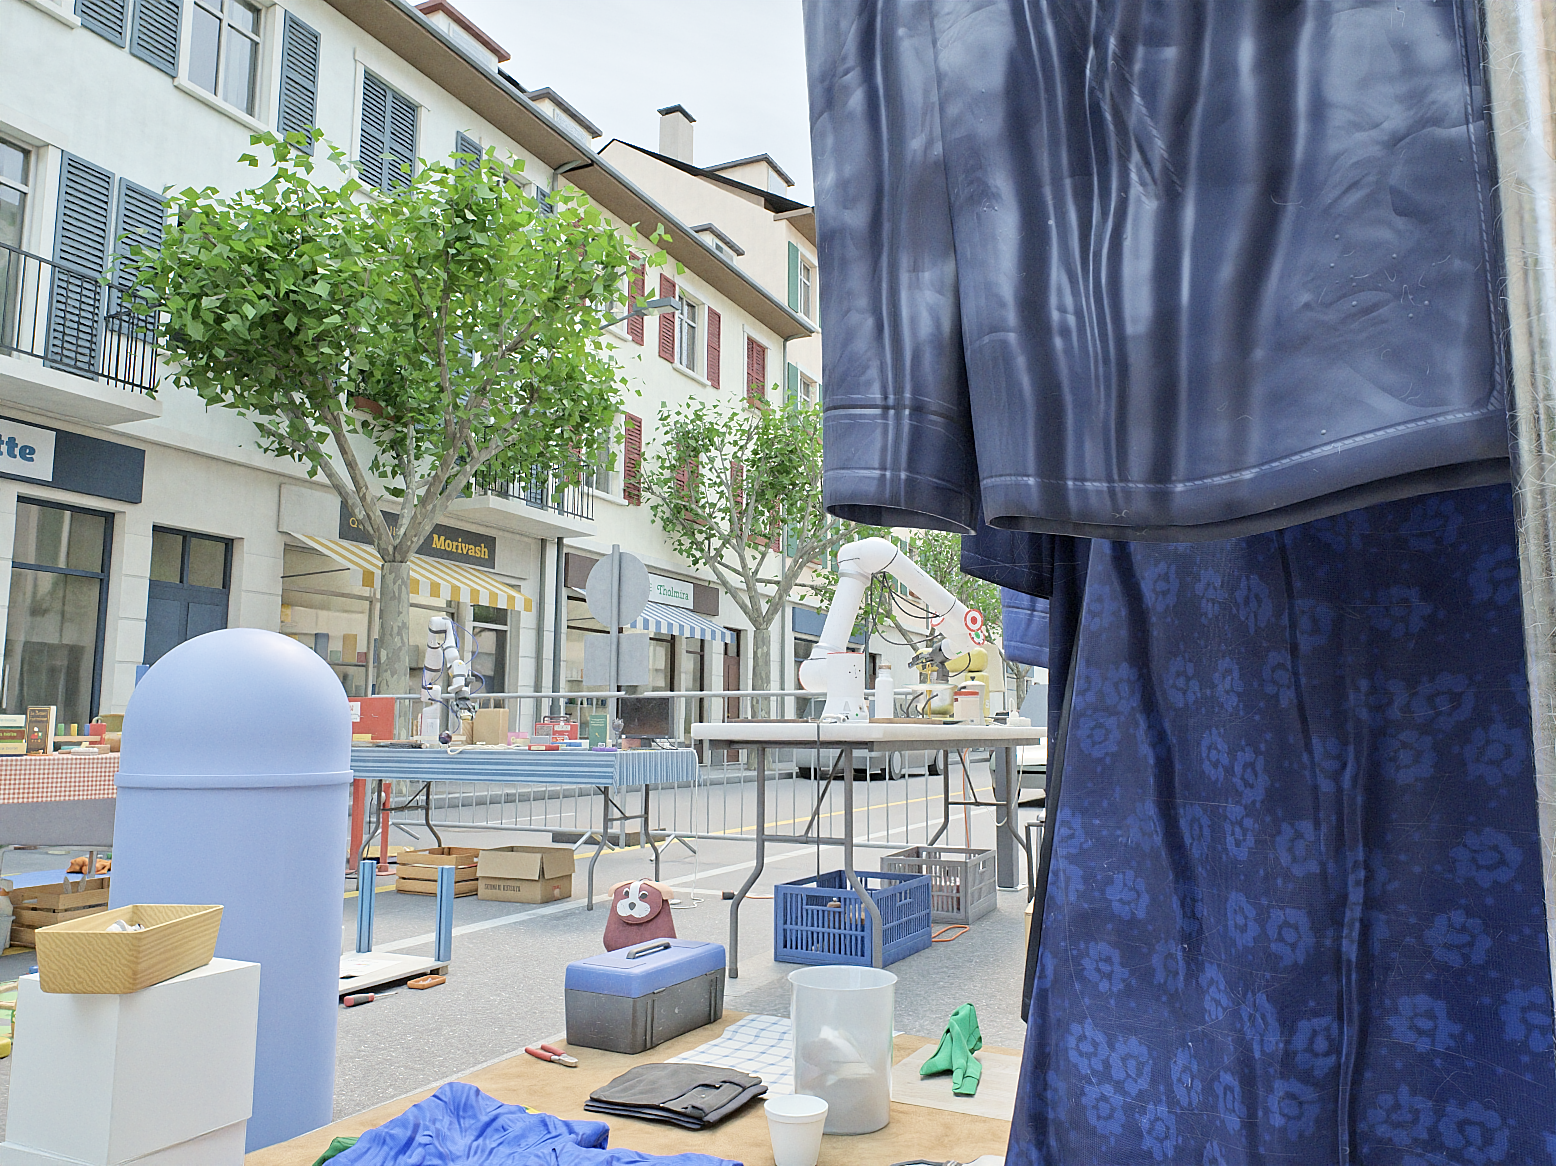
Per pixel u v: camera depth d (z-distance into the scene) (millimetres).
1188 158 456
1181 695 593
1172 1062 568
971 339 480
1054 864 651
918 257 507
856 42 542
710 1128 2056
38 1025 1419
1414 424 396
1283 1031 539
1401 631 571
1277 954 543
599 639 8919
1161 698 601
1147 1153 567
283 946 2303
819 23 561
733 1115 2126
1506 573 525
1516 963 511
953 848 4778
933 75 507
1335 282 415
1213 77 450
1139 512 449
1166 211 459
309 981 2351
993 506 468
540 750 5515
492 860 5641
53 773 4002
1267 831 550
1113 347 454
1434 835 555
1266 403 432
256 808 2290
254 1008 1525
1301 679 562
